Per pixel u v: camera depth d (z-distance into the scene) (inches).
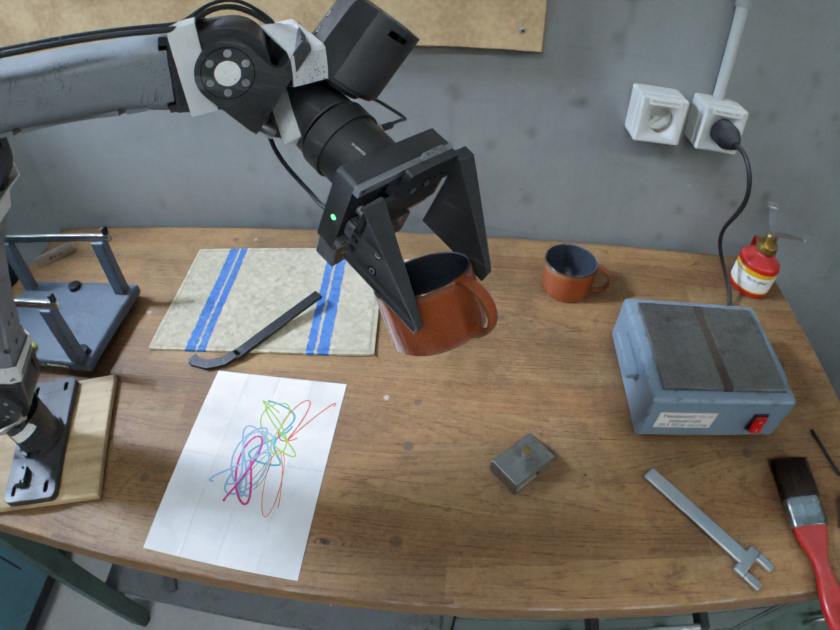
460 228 15.86
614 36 24.68
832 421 23.02
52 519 19.48
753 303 29.70
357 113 14.06
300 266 31.77
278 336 27.47
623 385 25.24
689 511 19.94
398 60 13.72
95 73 11.39
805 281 34.93
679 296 30.09
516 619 23.35
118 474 21.40
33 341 25.75
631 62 25.59
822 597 16.38
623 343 24.02
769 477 21.03
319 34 13.39
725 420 21.58
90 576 35.95
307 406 24.39
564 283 28.65
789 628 32.03
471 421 23.84
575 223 33.80
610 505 20.62
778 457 21.75
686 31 23.76
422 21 24.58
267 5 24.24
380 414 24.13
